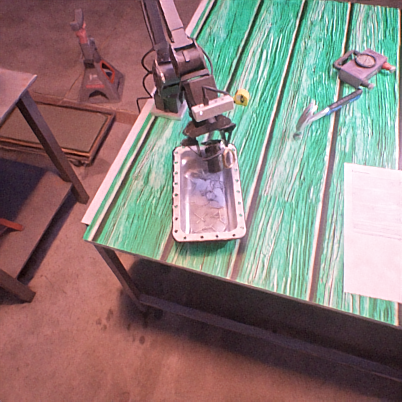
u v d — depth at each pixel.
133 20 3.009
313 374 1.507
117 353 1.582
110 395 1.494
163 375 1.527
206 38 1.478
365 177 1.068
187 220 1.006
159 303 1.484
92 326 1.650
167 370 1.537
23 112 1.426
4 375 1.552
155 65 1.074
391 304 0.863
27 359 1.584
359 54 1.285
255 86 1.306
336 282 0.897
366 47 1.405
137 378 1.525
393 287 0.885
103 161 2.184
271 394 1.473
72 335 1.632
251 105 1.254
